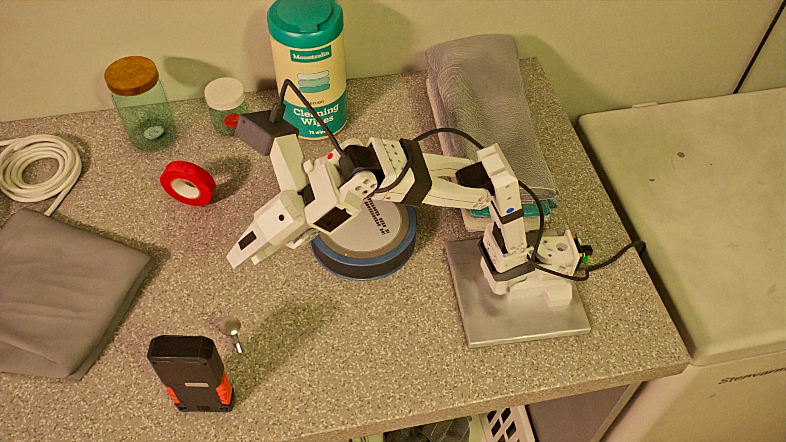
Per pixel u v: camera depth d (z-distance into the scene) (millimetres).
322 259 903
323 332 852
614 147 1141
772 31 1279
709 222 1048
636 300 890
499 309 863
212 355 686
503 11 1114
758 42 1294
